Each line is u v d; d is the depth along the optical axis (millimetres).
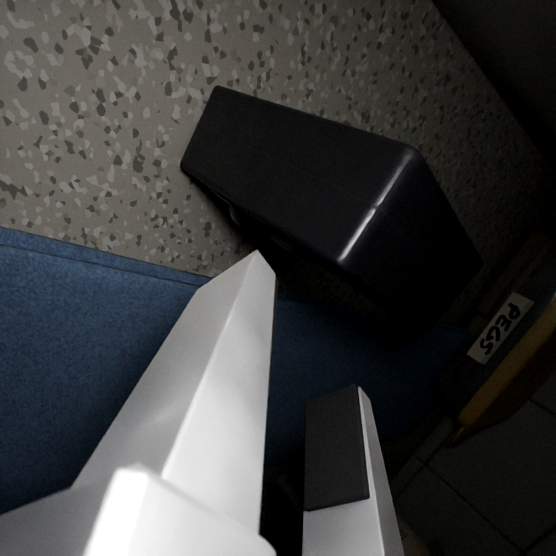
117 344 163
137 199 141
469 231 271
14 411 159
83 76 112
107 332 156
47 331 143
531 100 209
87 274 137
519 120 242
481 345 334
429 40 163
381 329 269
